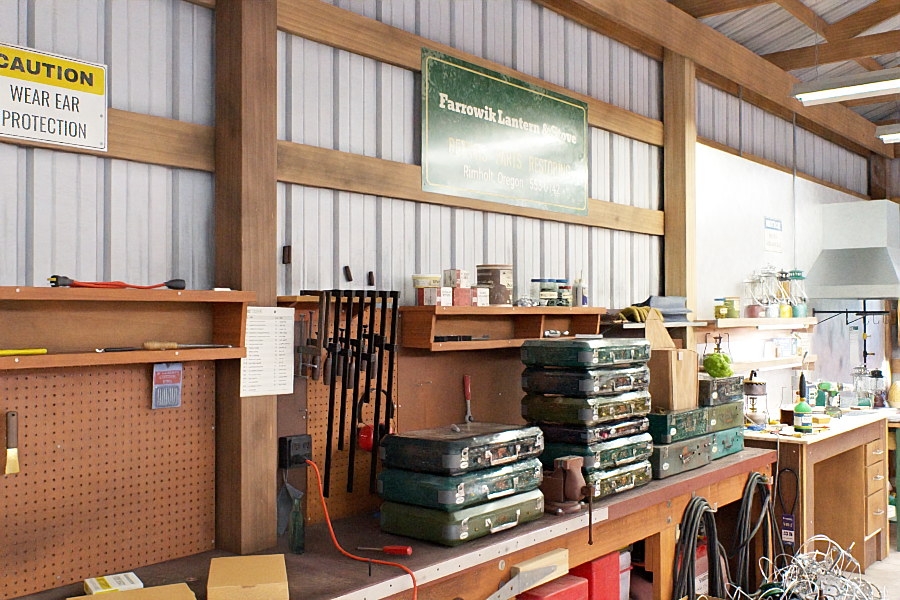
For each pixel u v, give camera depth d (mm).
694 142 5332
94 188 2600
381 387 3116
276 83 2896
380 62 3533
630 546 3884
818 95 4864
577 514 3309
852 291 6569
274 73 2890
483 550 2842
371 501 3375
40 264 2475
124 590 2342
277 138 3123
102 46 2645
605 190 4869
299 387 3108
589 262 4756
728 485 4421
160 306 2679
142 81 2723
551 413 3579
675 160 5280
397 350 3493
